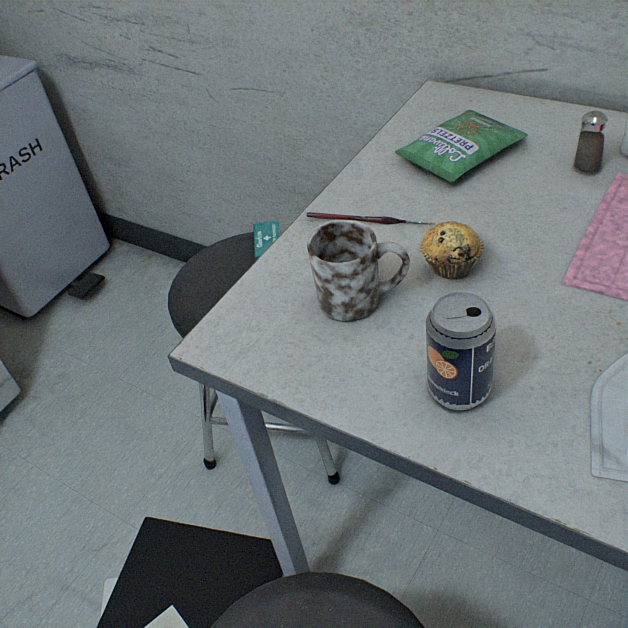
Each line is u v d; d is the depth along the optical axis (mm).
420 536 1413
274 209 1745
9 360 1948
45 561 1488
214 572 1416
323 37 1319
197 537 1478
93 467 1647
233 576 1405
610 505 628
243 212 1823
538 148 1038
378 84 1323
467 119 1053
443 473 677
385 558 1390
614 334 767
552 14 1058
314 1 1276
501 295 834
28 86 1778
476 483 663
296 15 1318
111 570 1453
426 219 955
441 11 1155
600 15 1021
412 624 856
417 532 1420
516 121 1098
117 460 1652
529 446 683
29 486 1633
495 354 771
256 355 821
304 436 1627
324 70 1371
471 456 685
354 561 1395
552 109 1109
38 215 1929
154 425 1712
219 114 1622
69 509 1573
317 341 823
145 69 1656
